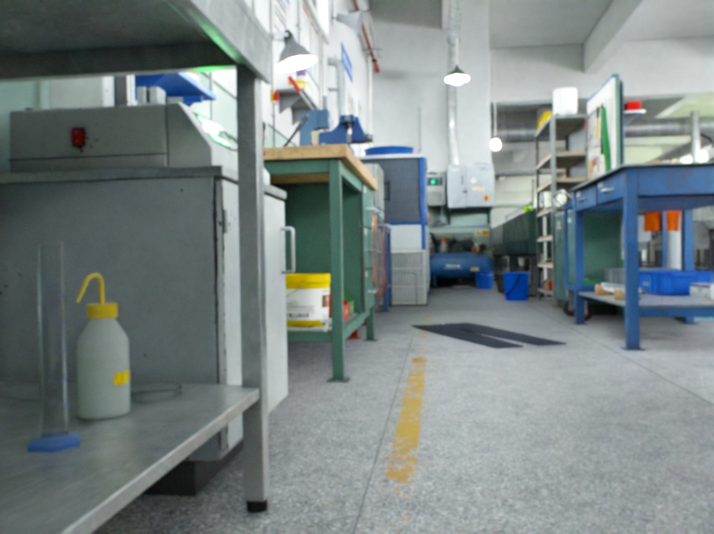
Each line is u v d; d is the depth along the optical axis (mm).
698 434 1559
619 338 3341
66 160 1258
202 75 2542
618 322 4115
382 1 9319
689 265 3937
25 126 1268
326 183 3036
